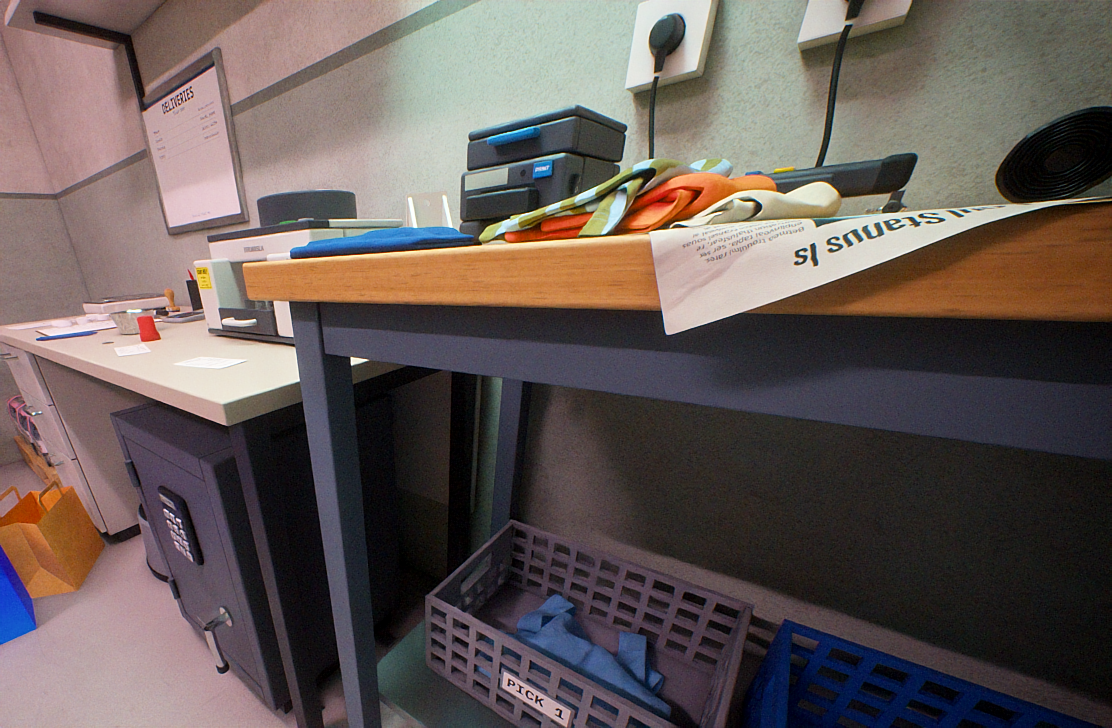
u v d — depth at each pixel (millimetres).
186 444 731
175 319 1251
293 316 466
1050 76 425
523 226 411
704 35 543
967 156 472
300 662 780
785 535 709
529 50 695
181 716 999
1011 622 579
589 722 594
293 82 1018
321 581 913
